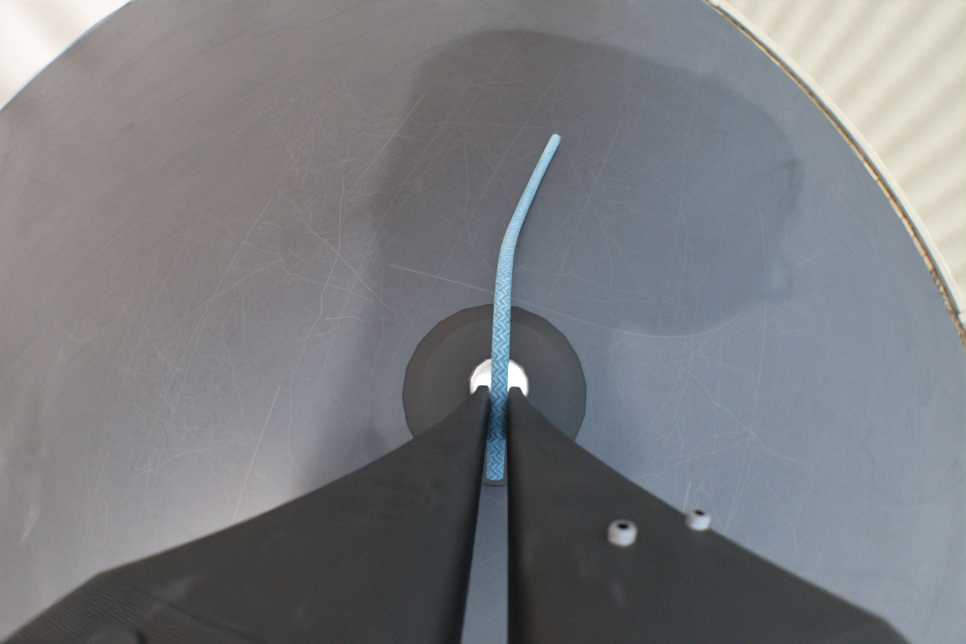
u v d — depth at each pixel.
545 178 0.173
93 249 0.170
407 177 0.174
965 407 0.133
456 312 0.155
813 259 0.163
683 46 0.211
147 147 0.191
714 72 0.204
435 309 0.156
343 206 0.170
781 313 0.154
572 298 0.156
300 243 0.165
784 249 0.164
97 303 0.159
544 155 0.171
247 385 0.147
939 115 0.828
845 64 1.162
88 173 0.189
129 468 0.135
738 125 0.189
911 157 1.068
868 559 0.115
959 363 0.142
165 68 0.218
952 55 0.629
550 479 0.050
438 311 0.155
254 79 0.202
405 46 0.205
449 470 0.053
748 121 0.190
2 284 0.166
